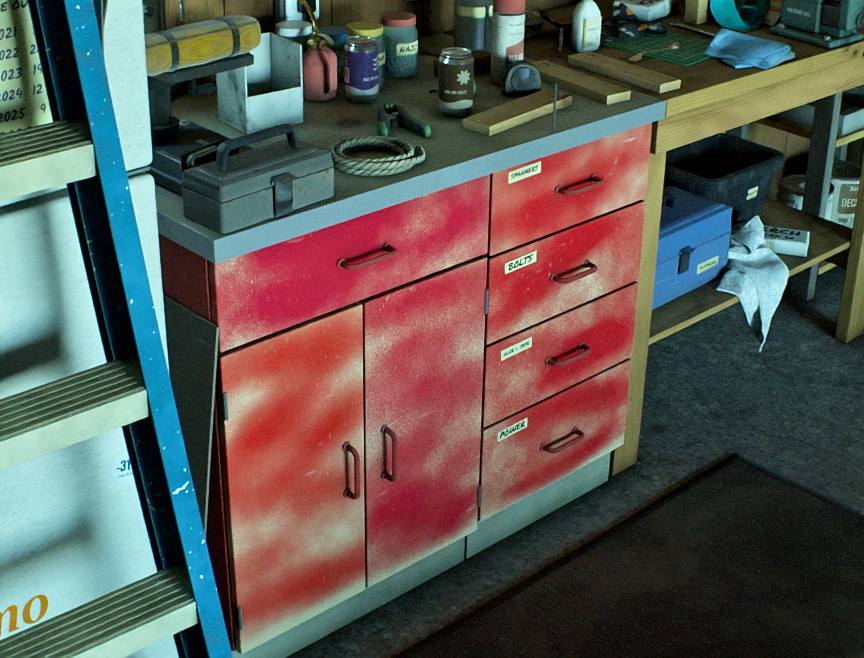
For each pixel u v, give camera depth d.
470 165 2.413
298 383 2.348
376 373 2.474
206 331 2.196
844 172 4.243
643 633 2.706
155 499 1.830
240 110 2.509
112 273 1.709
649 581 2.856
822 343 3.833
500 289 2.630
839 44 3.144
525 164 2.552
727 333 3.878
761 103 3.032
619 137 2.718
